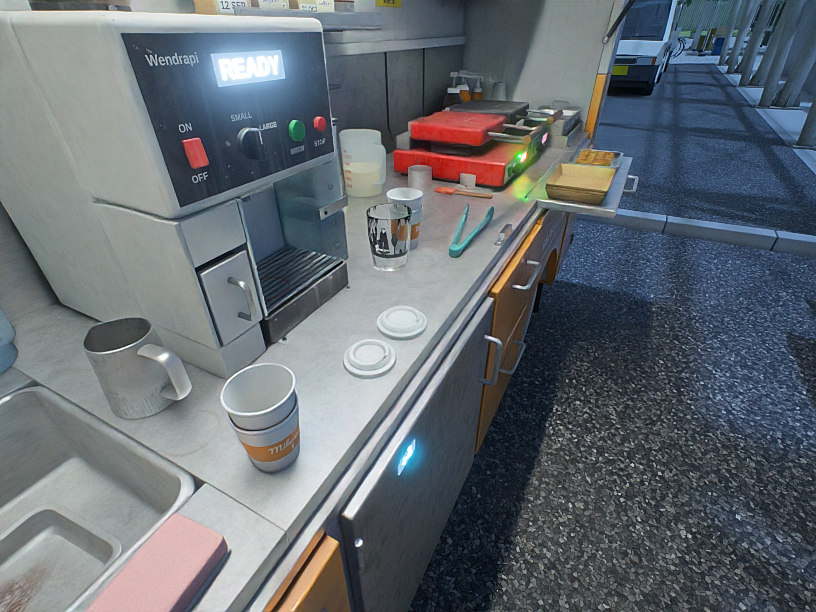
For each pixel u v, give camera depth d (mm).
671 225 3053
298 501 429
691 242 2970
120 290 591
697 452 1523
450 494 954
